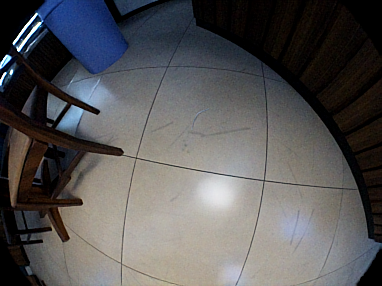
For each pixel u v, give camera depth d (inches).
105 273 18.32
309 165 20.02
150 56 31.15
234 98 24.89
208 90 25.92
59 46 31.75
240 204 20.22
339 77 11.33
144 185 22.64
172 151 23.58
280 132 22.26
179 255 18.98
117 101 28.18
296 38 13.94
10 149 8.27
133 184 22.89
